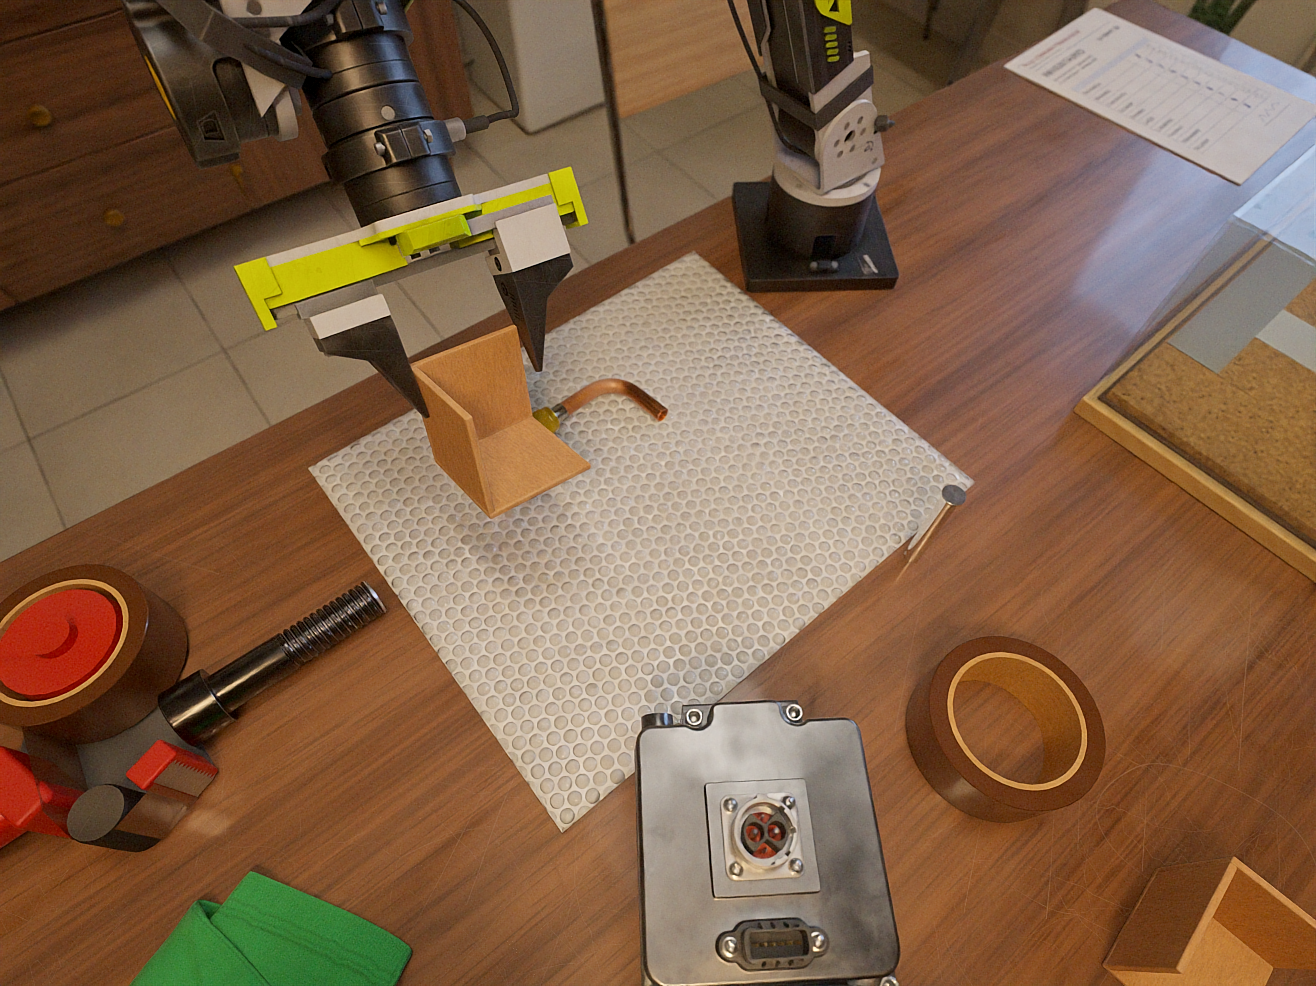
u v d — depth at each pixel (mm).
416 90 370
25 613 465
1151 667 514
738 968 306
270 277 364
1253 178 796
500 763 473
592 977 415
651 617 523
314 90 356
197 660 504
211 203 1562
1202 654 519
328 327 373
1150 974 417
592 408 617
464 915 430
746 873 319
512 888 437
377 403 620
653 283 694
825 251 702
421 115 371
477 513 564
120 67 1310
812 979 305
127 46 1295
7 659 450
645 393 610
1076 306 692
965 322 679
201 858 442
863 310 685
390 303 1708
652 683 499
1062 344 667
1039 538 564
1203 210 767
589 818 457
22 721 431
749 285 686
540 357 446
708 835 331
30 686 441
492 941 423
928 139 822
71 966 413
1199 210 767
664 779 344
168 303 1696
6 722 431
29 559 541
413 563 541
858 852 329
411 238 372
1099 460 603
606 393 620
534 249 416
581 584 538
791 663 511
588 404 622
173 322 1666
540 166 1976
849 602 535
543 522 561
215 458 589
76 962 414
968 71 1800
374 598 504
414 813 457
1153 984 415
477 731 483
